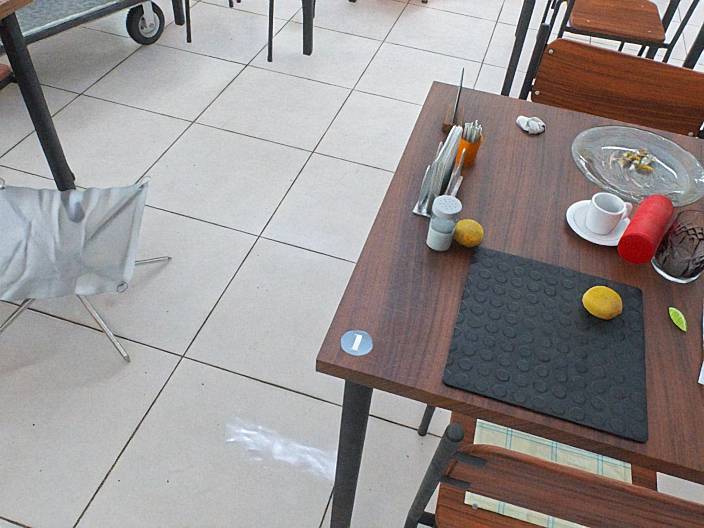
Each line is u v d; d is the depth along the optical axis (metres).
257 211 2.103
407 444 1.539
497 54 3.074
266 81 2.708
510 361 0.821
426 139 1.180
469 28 3.259
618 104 1.412
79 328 1.704
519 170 1.134
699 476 0.743
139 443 1.484
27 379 1.580
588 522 0.753
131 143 2.313
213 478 1.438
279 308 1.812
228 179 2.211
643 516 0.679
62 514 1.354
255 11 3.190
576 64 1.399
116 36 2.882
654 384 0.819
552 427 0.761
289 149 2.368
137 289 1.819
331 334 0.833
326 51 2.948
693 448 0.757
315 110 2.576
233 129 2.431
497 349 0.833
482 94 1.318
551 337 0.855
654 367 0.839
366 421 0.988
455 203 0.914
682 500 0.631
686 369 0.842
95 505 1.374
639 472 1.048
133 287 1.823
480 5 3.483
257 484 1.437
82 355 1.644
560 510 0.745
